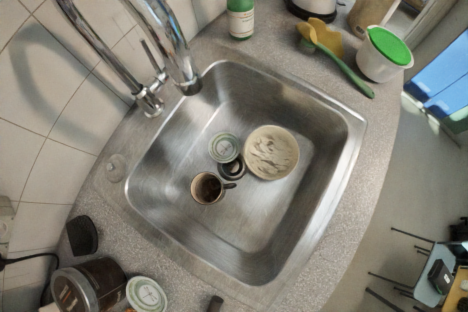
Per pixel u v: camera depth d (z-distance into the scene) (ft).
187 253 1.000
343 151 1.133
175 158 1.603
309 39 1.269
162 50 0.329
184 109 1.356
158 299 0.897
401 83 1.286
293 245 1.031
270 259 1.213
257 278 1.044
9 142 0.490
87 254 0.938
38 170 0.719
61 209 0.986
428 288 1.866
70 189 1.025
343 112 1.205
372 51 1.042
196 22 1.357
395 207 3.726
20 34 0.337
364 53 1.144
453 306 1.571
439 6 2.234
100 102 0.991
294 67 1.326
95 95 0.926
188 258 0.991
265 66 1.322
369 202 1.041
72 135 0.890
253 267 1.214
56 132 0.767
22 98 0.489
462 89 2.646
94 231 1.028
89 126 0.994
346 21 1.507
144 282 0.925
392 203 3.760
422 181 3.841
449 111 3.457
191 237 1.208
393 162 4.037
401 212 3.677
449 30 2.170
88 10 0.573
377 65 1.090
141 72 1.185
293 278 0.934
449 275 1.692
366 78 1.296
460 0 1.564
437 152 4.033
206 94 1.524
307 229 1.015
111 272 0.855
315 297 0.900
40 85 0.558
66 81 0.692
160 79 1.094
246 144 1.543
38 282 0.813
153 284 0.921
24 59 0.415
